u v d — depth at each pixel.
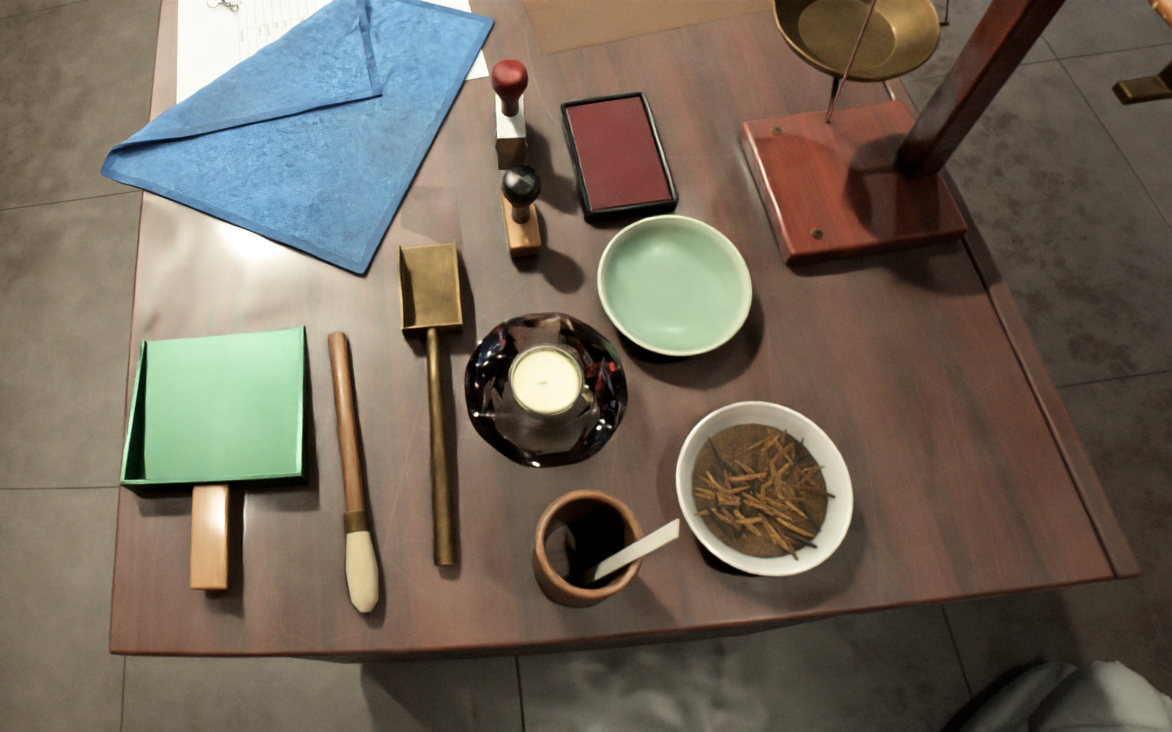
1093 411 1.032
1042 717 0.768
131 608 0.455
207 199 0.598
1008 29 0.348
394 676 1.114
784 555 0.373
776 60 0.542
